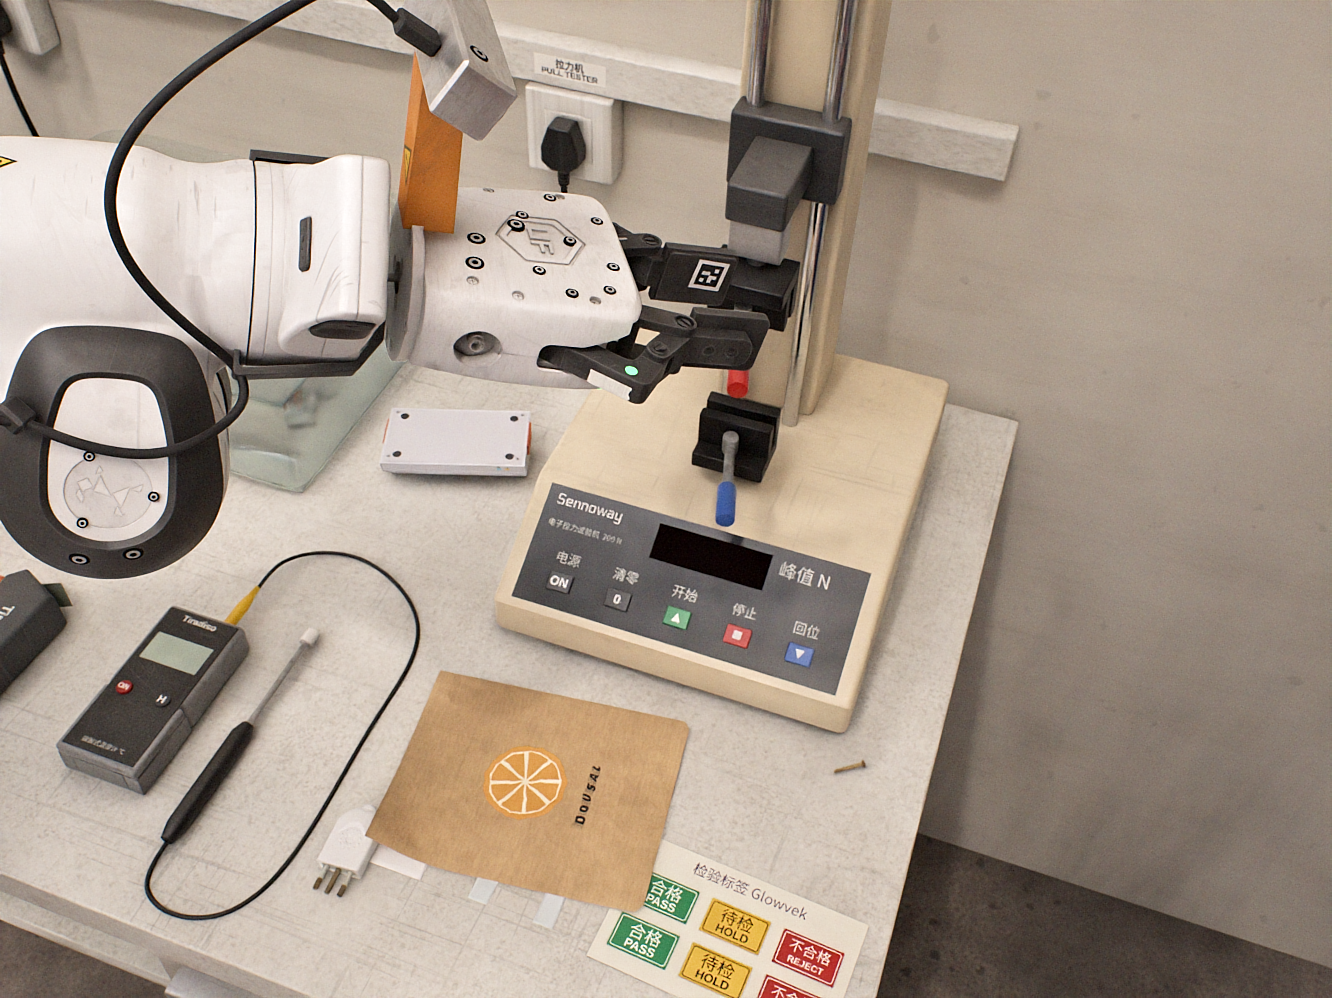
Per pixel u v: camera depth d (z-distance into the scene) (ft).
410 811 3.094
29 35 4.421
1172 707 4.881
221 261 1.679
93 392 1.638
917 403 3.721
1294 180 3.373
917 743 3.295
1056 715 5.142
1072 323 3.896
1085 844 5.659
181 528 1.753
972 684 5.191
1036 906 5.808
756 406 3.394
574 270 1.881
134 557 1.745
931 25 3.427
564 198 2.033
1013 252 3.802
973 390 4.195
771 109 2.988
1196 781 5.120
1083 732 5.156
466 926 2.914
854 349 4.249
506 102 1.578
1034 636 4.878
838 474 3.505
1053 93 3.438
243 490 3.844
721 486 3.225
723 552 3.341
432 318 1.785
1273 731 4.781
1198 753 5.005
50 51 4.588
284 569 3.634
